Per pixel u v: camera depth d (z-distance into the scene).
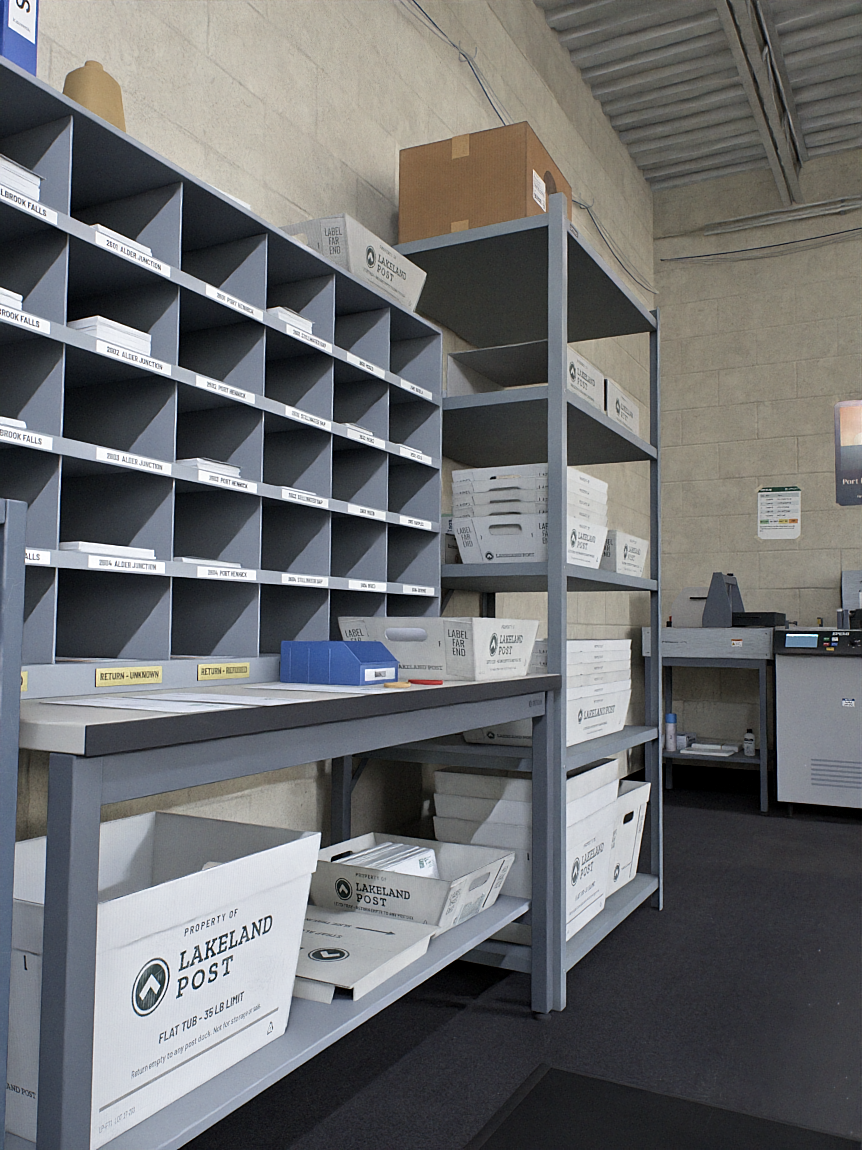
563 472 2.206
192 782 1.101
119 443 1.569
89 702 1.185
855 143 4.906
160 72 1.932
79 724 0.942
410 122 2.876
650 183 5.405
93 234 1.352
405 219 2.496
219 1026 1.266
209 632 1.744
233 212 1.652
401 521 2.125
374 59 2.693
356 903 1.923
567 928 2.297
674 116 4.715
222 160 2.099
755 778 5.000
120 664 1.382
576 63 4.220
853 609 4.753
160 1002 1.165
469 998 2.194
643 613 5.101
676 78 4.327
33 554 1.251
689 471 5.262
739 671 5.075
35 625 1.315
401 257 2.166
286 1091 1.745
